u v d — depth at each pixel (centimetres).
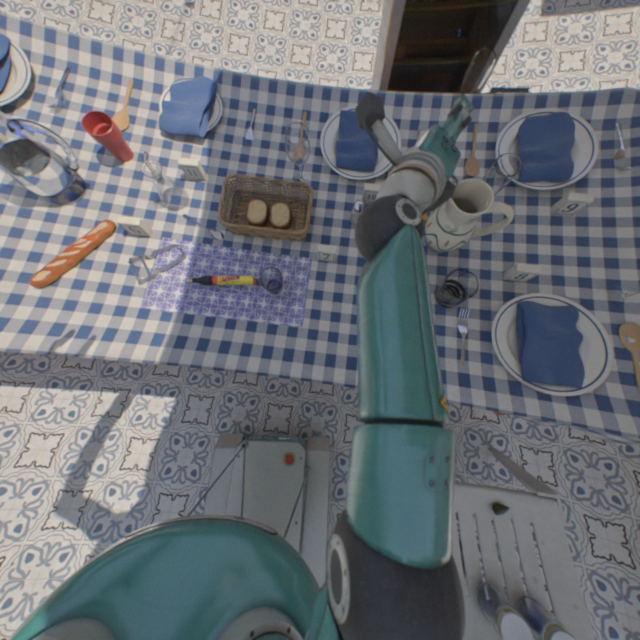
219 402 154.2
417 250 28.6
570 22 210.6
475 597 98.9
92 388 156.9
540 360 82.0
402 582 20.7
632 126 101.3
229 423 151.6
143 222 90.4
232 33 214.0
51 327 86.6
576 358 82.6
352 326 86.8
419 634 20.1
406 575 20.9
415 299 26.2
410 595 20.5
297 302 88.7
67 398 156.0
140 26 213.7
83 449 150.1
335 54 210.5
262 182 99.3
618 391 82.1
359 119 36.4
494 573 100.4
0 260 92.1
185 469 147.0
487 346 85.1
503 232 94.0
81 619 54.2
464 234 81.0
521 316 85.3
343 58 209.7
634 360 83.9
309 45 212.2
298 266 91.7
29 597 138.1
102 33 211.5
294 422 151.4
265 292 89.5
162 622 54.1
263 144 102.9
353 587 21.4
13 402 156.0
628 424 79.1
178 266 91.8
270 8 218.7
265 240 94.1
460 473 145.9
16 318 87.5
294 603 54.1
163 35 212.6
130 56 108.3
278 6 219.1
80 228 94.8
